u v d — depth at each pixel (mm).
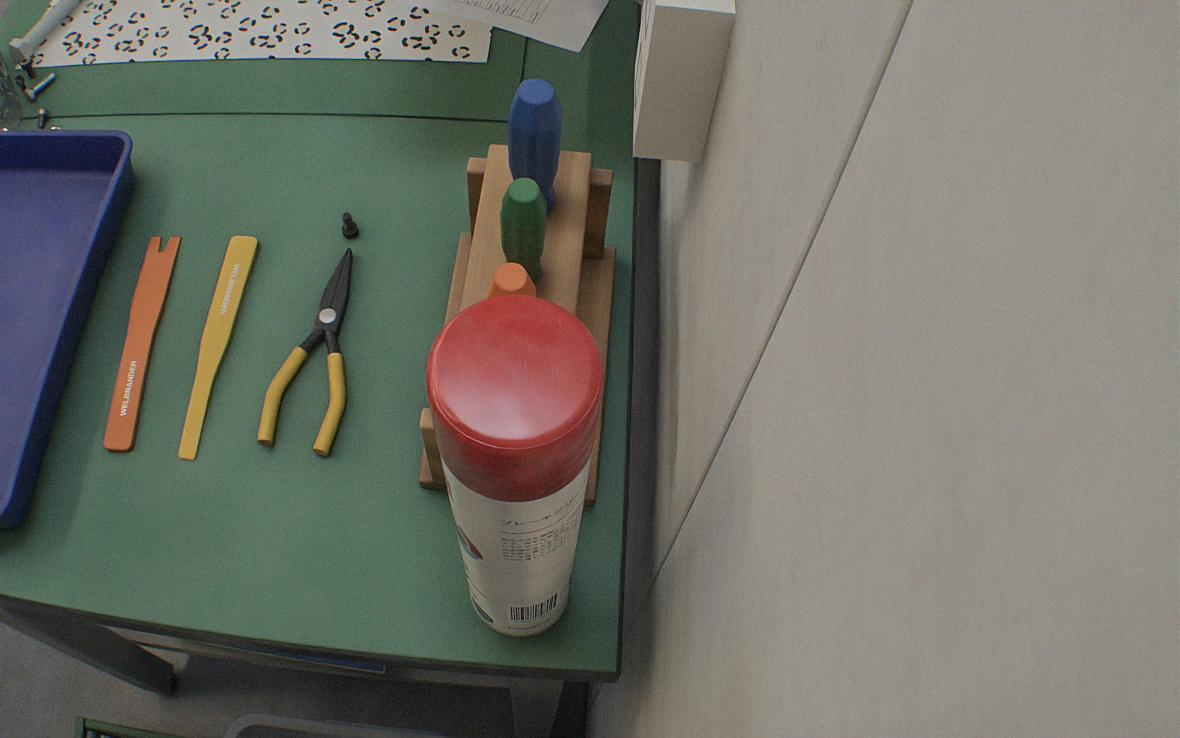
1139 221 110
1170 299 102
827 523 252
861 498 225
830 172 270
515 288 493
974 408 163
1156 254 105
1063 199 132
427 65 833
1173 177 101
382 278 734
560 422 338
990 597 148
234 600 617
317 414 681
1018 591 138
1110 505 114
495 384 343
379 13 861
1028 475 139
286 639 608
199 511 643
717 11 450
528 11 870
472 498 390
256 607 616
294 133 796
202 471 657
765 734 294
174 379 687
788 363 312
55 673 1368
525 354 349
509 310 357
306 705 1385
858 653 214
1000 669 140
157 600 613
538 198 522
